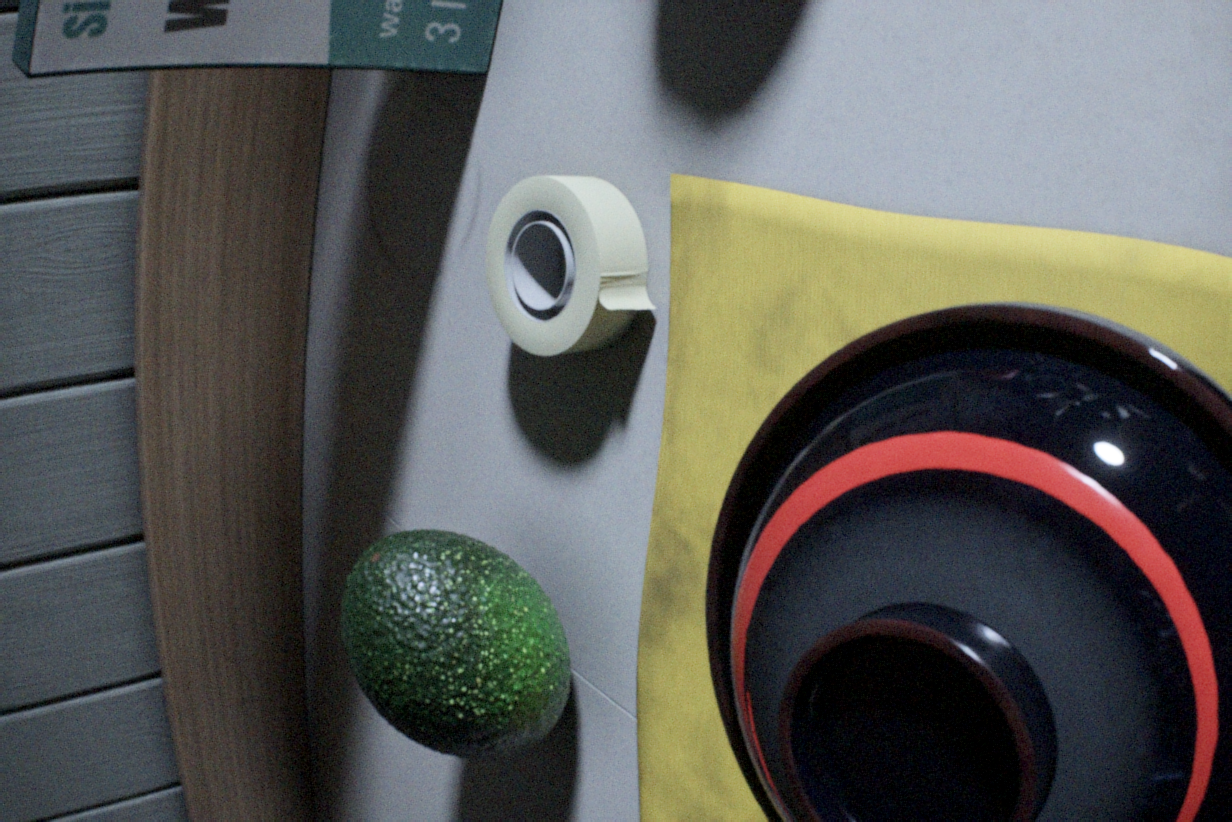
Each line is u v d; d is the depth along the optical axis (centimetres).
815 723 15.0
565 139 30.4
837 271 23.8
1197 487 11.7
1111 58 17.5
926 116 21.3
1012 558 12.7
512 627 29.3
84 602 43.1
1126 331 12.9
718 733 29.3
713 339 27.1
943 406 14.2
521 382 33.9
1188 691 11.1
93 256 37.8
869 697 14.2
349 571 46.4
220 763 50.8
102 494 42.2
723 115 25.7
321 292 44.2
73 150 35.0
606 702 33.3
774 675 16.2
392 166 38.2
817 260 24.2
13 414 37.2
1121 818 11.6
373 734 48.0
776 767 16.6
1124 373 13.0
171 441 42.3
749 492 18.8
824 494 15.4
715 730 29.4
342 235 42.0
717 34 25.3
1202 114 16.3
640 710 31.8
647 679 31.3
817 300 24.4
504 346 34.3
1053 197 19.4
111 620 44.7
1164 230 17.5
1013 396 13.5
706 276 26.9
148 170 36.6
